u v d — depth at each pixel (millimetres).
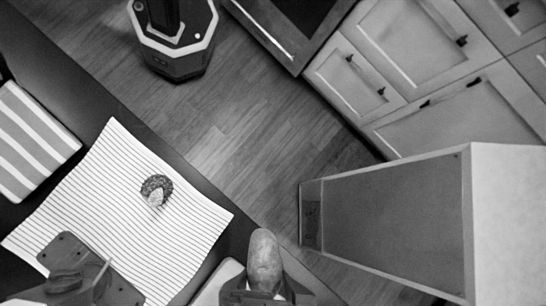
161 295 344
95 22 1223
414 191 643
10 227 319
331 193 1029
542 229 533
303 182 1292
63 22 1200
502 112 811
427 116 1001
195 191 356
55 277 230
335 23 929
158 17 911
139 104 1244
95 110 339
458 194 536
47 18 1189
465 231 522
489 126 872
